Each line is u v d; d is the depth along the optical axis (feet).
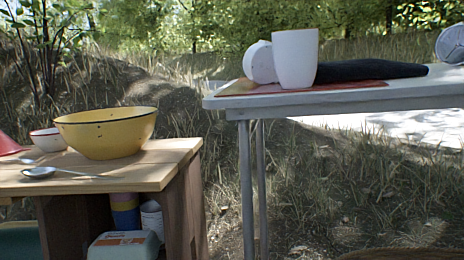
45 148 3.700
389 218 5.306
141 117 3.182
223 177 6.150
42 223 3.048
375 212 5.472
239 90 2.619
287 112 2.409
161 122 7.234
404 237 5.046
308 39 2.336
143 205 3.576
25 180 2.918
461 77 2.386
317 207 5.611
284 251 4.990
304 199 5.748
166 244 2.916
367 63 2.596
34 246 3.685
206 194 5.963
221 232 5.378
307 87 2.442
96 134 3.071
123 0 52.758
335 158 6.499
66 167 3.171
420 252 3.597
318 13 30.794
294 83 2.409
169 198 2.890
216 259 4.981
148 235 3.263
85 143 3.119
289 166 6.370
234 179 6.157
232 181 6.126
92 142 3.105
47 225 3.079
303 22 33.758
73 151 3.702
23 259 3.488
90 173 2.833
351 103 2.344
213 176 6.232
